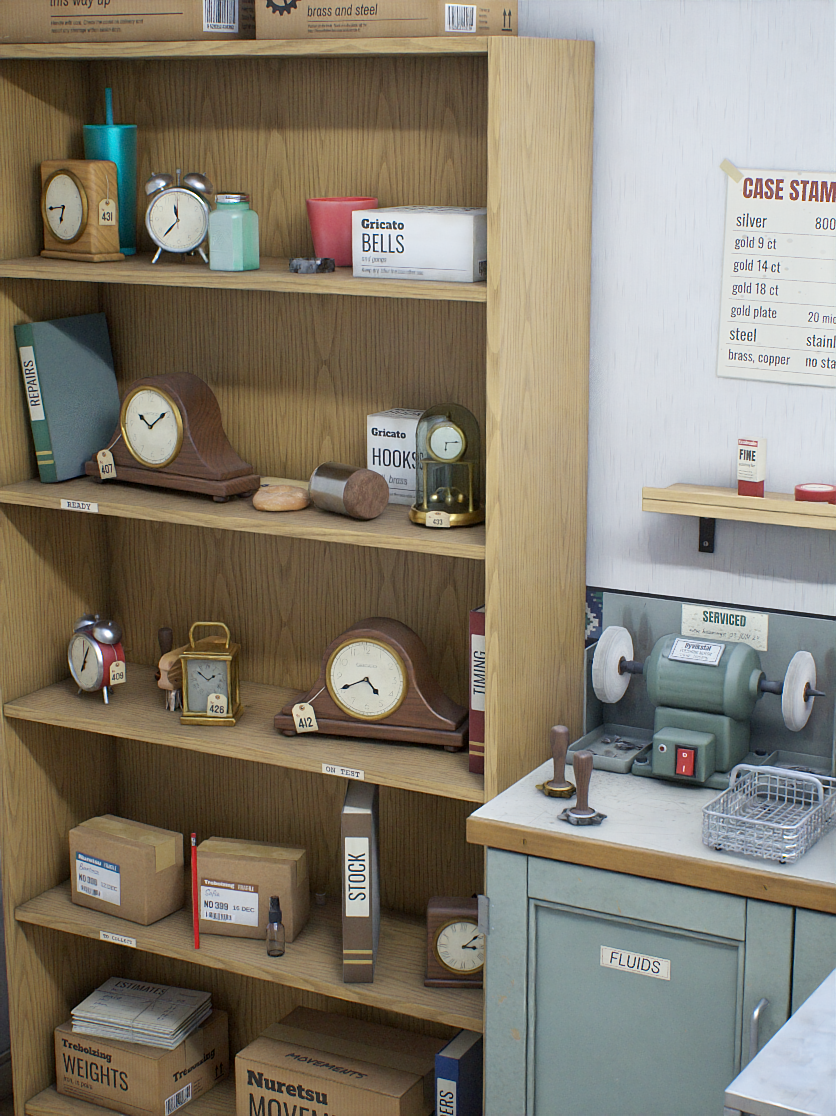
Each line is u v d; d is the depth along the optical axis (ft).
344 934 9.685
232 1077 11.181
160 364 10.620
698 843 7.728
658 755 8.312
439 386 9.839
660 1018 7.828
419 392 9.900
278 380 10.283
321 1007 10.989
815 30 8.652
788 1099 5.532
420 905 10.532
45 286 10.325
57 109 10.259
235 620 10.729
